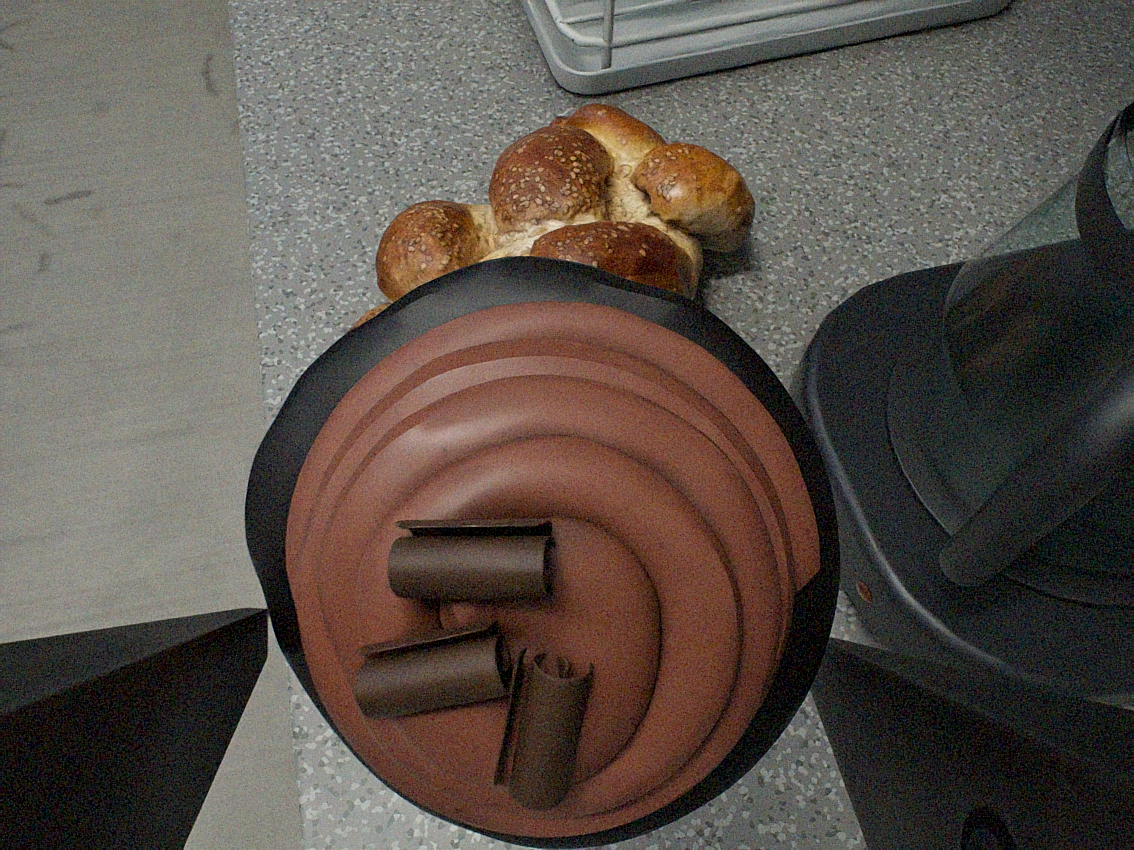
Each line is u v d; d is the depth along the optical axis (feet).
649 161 1.325
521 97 1.673
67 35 6.317
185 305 5.122
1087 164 0.832
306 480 0.300
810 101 1.676
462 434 0.253
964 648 1.006
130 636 0.256
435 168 1.577
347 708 0.276
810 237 1.505
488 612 0.232
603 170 1.307
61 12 6.446
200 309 5.109
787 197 1.551
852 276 1.463
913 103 1.676
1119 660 0.997
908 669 0.276
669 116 1.651
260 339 1.388
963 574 0.874
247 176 1.562
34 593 4.247
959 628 1.014
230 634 0.292
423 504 0.239
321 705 0.327
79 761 0.195
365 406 0.295
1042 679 0.989
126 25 6.380
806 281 1.457
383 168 1.576
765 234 1.507
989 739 0.211
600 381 0.272
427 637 0.232
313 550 0.275
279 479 0.308
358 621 0.244
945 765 0.232
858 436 1.140
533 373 0.271
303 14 1.790
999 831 0.203
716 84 1.697
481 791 0.261
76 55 6.210
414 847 1.028
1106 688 0.986
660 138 1.422
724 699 0.252
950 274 1.278
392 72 1.705
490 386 0.260
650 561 0.241
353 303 1.424
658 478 0.246
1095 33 1.787
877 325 1.231
